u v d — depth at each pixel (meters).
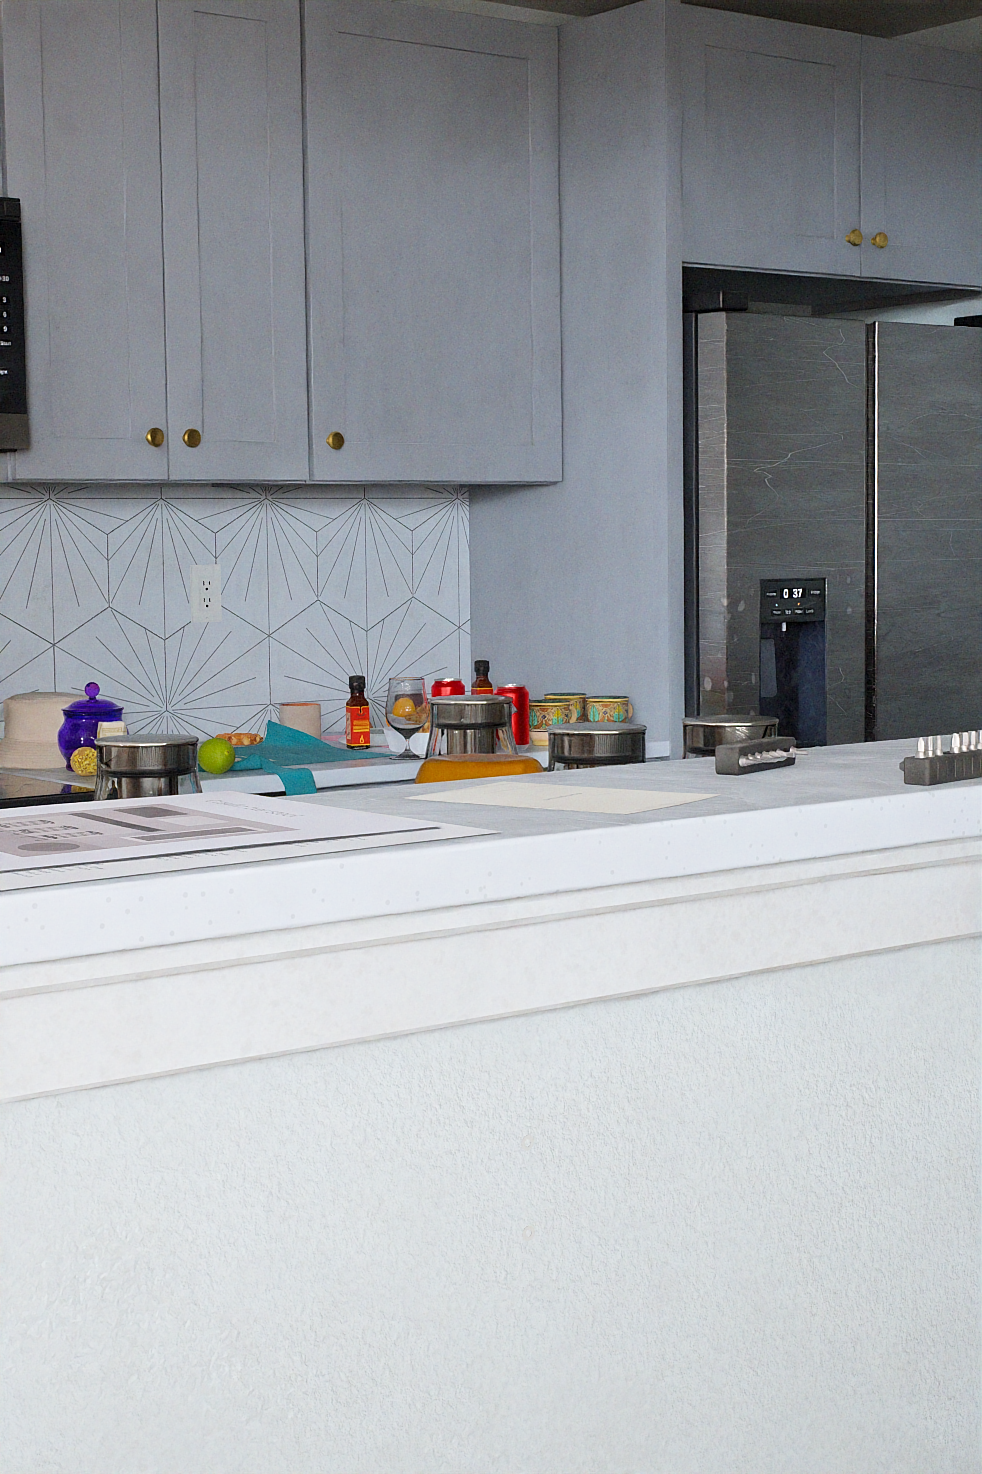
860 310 5.455
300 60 4.257
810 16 5.096
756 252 4.578
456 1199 1.171
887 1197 1.367
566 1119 1.212
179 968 1.034
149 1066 1.039
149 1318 1.067
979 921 1.376
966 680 4.844
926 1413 1.401
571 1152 1.216
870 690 4.739
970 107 4.938
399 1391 1.157
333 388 4.345
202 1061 1.055
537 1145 1.201
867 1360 1.366
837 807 1.267
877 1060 1.355
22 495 4.329
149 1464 1.071
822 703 4.599
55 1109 1.030
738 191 4.547
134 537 4.477
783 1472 1.328
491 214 4.552
